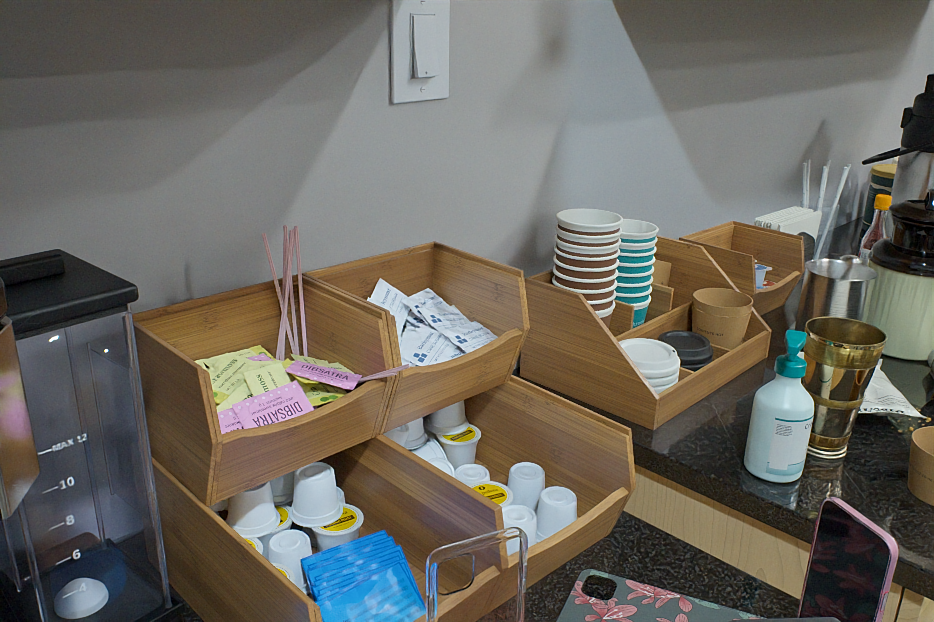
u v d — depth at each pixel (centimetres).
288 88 83.8
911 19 202.4
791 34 159.1
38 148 68.5
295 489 78.0
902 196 173.4
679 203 145.9
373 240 97.4
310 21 83.5
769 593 78.4
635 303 121.8
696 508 101.5
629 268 119.6
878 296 129.6
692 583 79.5
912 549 85.1
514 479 86.7
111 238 74.9
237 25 78.0
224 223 82.7
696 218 151.8
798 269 147.1
